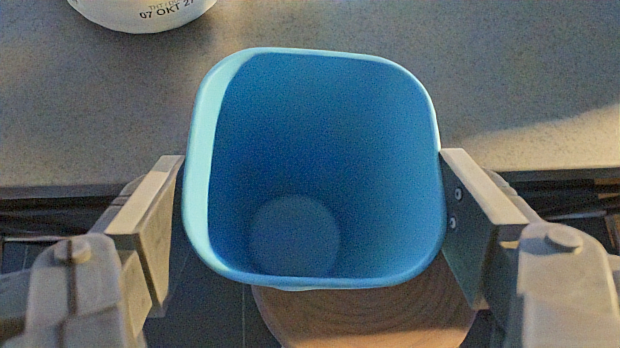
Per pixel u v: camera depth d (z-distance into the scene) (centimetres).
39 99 24.9
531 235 6.5
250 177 15.9
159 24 25.6
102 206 93.1
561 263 5.9
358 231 15.9
